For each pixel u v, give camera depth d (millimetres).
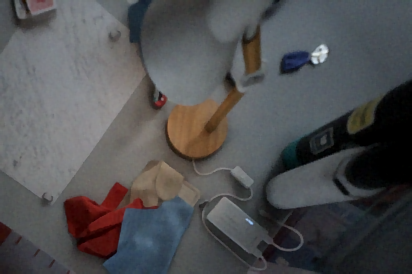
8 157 662
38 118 666
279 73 674
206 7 320
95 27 675
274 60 675
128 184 662
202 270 656
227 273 656
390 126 455
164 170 649
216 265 656
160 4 348
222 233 659
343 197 476
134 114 669
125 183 662
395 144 420
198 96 392
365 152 444
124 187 659
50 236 656
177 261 656
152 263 653
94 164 664
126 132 667
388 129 458
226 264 657
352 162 452
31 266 971
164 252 645
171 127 643
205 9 321
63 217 658
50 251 655
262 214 656
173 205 655
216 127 643
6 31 674
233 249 658
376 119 463
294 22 678
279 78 674
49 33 673
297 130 669
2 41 673
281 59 675
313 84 673
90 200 652
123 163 664
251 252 651
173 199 656
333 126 530
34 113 666
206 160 666
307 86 673
